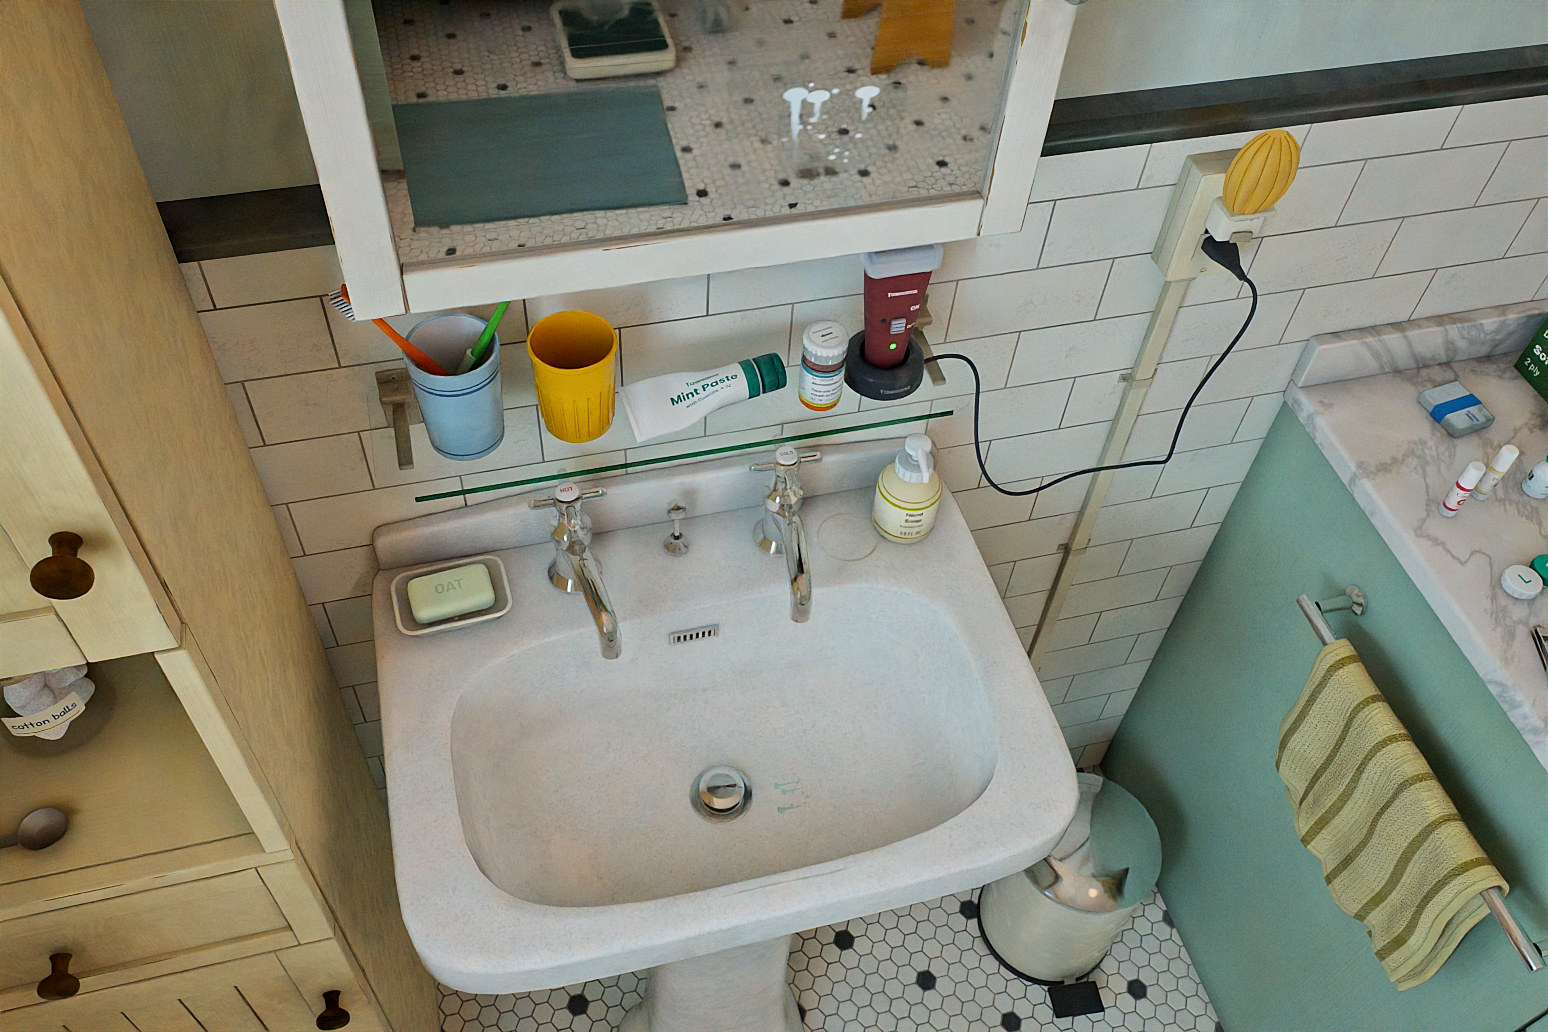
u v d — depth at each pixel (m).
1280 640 1.514
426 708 1.140
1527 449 1.348
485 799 1.191
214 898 1.000
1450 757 1.266
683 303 1.100
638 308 1.091
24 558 0.671
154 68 0.844
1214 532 1.612
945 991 1.826
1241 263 1.243
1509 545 1.265
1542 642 1.185
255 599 0.991
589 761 1.266
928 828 1.224
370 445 1.132
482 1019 1.772
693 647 1.266
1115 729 1.982
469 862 1.054
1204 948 1.823
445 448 1.026
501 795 1.218
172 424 0.821
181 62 0.846
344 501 1.176
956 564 1.268
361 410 1.098
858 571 1.257
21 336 0.576
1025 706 1.170
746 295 1.111
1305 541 1.435
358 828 1.320
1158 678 1.821
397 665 1.166
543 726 1.263
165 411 0.809
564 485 1.151
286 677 1.064
